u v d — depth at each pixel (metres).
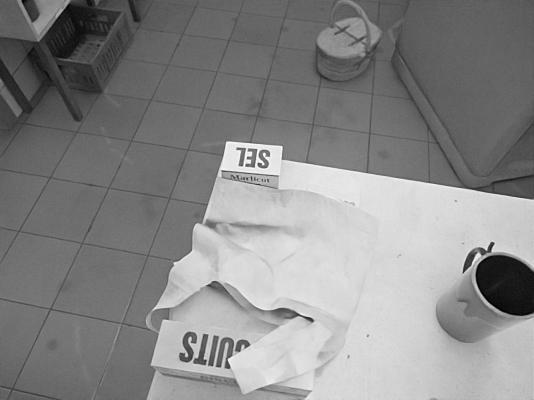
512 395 0.521
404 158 1.678
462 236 0.642
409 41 1.794
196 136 1.735
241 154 0.593
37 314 1.327
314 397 0.518
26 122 1.772
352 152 1.693
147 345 1.277
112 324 1.311
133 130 1.751
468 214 0.664
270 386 0.471
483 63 1.376
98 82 1.807
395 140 1.729
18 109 1.782
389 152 1.694
